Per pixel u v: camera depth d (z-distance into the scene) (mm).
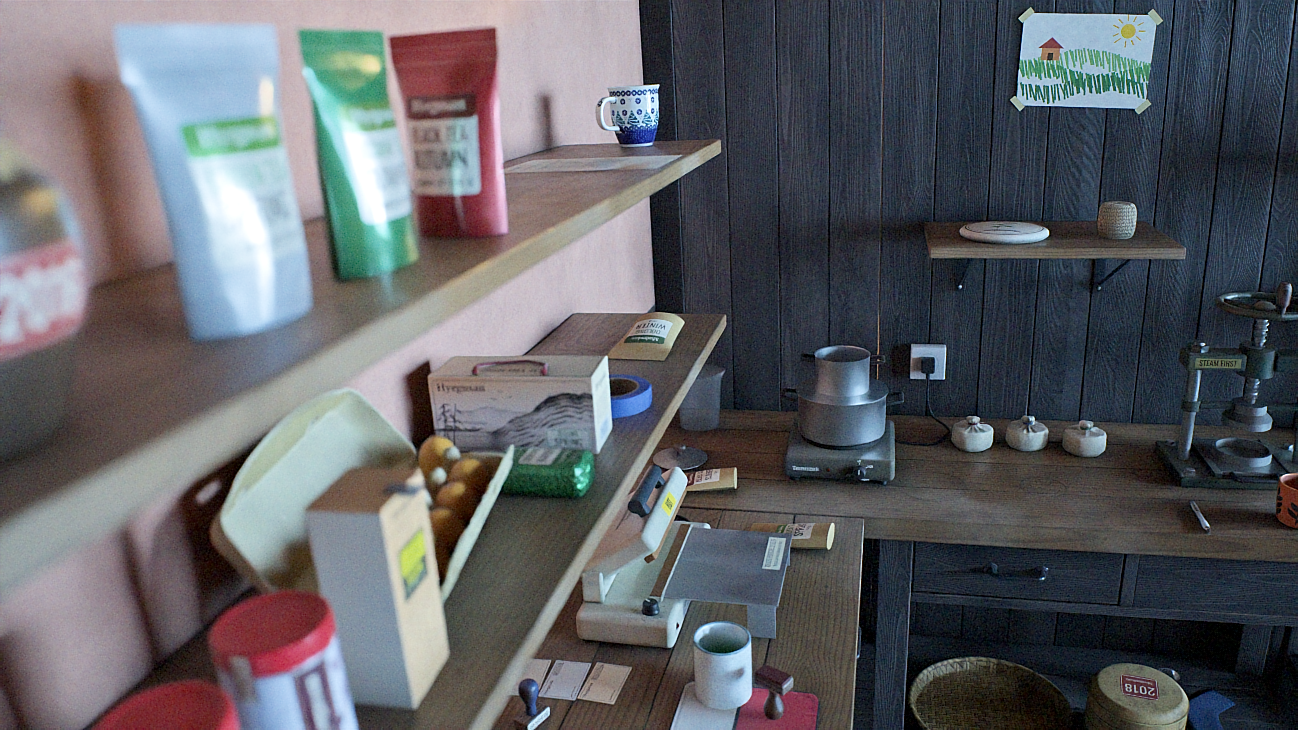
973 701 2252
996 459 2077
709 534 1691
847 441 2008
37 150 632
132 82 466
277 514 848
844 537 1782
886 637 1966
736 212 2307
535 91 1565
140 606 738
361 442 1012
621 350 1519
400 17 1120
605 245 1987
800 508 1907
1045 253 1858
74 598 673
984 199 2156
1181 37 1948
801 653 1441
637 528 1492
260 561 797
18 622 625
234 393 418
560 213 885
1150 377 2191
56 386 365
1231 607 1770
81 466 344
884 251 2250
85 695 683
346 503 651
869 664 2426
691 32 2194
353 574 658
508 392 1124
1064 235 1961
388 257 663
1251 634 2237
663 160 1308
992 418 2308
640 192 1093
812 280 2316
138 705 495
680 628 1529
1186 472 1897
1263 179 1995
